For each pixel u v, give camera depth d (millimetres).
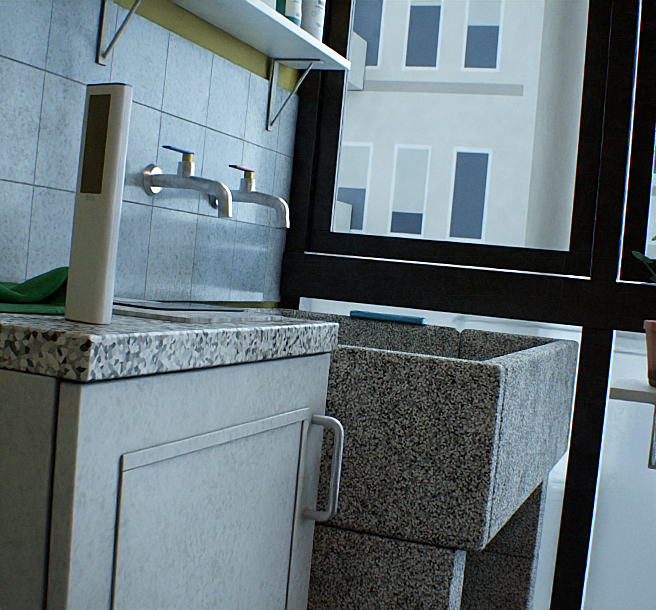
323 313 1929
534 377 1281
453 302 1888
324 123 2017
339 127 2006
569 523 1812
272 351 878
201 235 1683
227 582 849
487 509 1058
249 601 898
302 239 2015
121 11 1383
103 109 700
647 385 1647
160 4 1493
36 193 1249
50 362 619
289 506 969
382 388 1094
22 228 1230
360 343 1890
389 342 1869
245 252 1852
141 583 708
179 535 757
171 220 1582
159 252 1557
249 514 880
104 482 650
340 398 1112
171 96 1540
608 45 1809
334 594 1114
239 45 1757
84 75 1318
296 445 971
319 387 1016
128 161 1445
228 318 874
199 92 1623
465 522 1059
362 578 1102
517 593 1743
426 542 1077
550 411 1477
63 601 619
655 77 1802
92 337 612
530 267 1864
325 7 1998
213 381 788
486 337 1802
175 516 748
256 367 863
